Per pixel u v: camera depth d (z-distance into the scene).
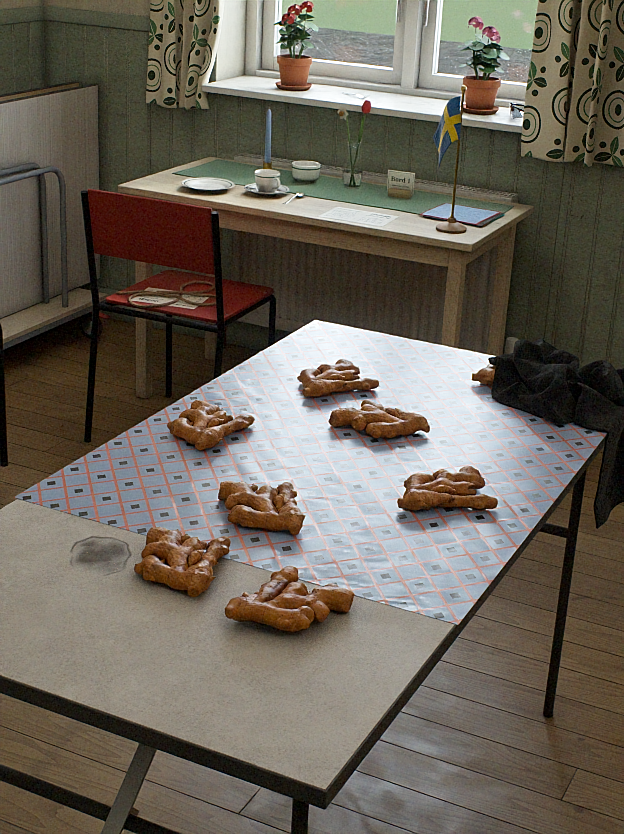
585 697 2.998
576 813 2.623
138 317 4.007
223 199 4.136
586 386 2.561
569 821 2.599
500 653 3.151
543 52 4.127
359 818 2.577
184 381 4.699
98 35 4.918
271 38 4.882
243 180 4.393
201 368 4.828
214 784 2.651
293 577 1.880
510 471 2.316
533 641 3.208
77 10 4.918
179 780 2.657
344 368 2.677
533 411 2.572
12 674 1.671
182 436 2.359
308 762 1.536
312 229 4.046
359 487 2.226
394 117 4.508
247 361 2.764
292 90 4.631
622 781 2.724
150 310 4.008
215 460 2.298
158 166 4.985
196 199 4.135
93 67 4.972
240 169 4.551
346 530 2.078
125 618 1.807
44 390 4.555
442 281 4.519
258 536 2.045
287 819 2.564
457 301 3.900
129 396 4.542
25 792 2.600
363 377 2.711
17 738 2.757
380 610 1.860
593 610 3.359
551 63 4.100
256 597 1.811
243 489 2.123
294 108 4.661
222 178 4.404
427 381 2.708
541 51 4.126
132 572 1.925
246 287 4.243
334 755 1.550
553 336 4.509
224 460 2.300
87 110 4.936
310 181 4.389
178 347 5.025
